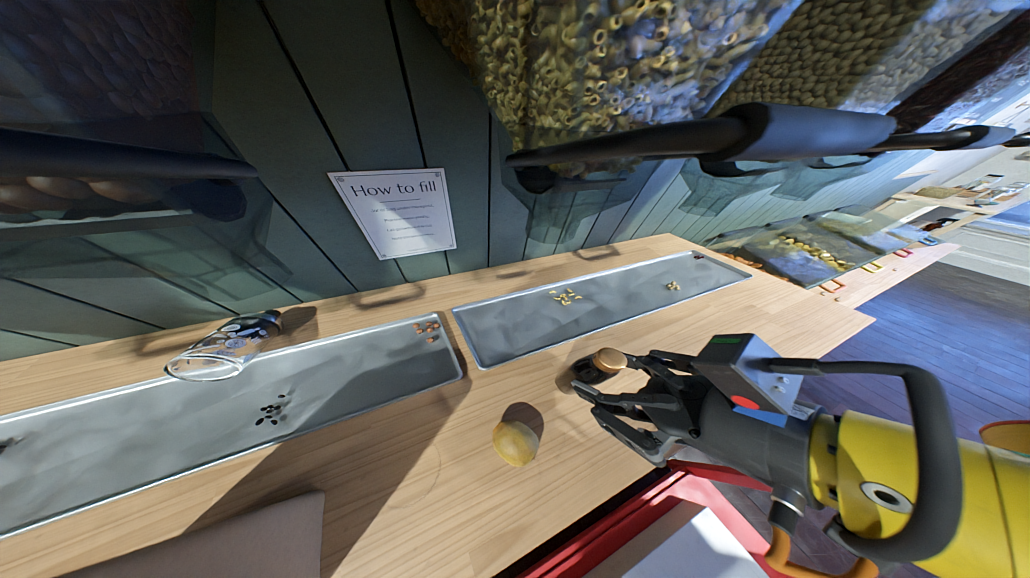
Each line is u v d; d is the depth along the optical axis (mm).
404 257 437
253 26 182
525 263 591
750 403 125
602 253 650
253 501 224
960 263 2255
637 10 83
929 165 1433
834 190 1054
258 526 160
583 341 397
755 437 134
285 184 274
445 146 304
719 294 519
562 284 520
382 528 213
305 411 288
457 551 204
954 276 2112
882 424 116
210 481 234
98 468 237
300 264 369
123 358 338
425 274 499
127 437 259
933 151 1118
